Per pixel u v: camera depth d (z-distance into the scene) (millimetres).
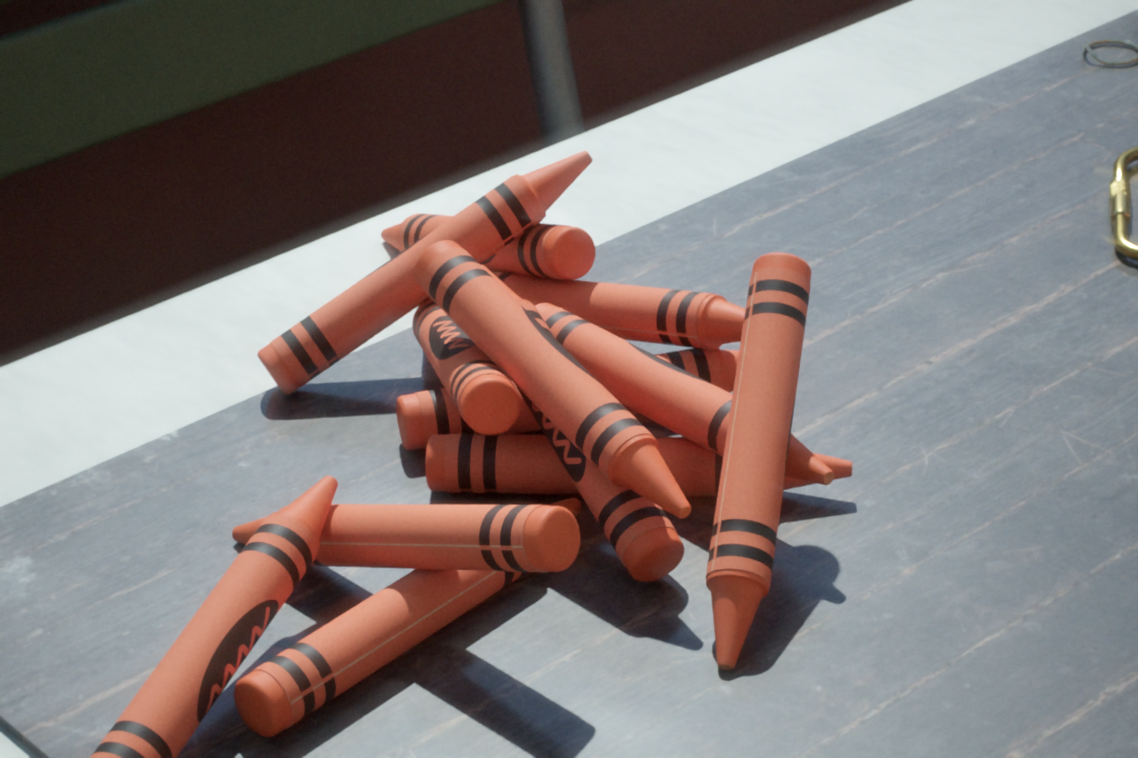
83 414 654
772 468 556
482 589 559
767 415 560
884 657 543
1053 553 575
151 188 1342
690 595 566
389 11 1202
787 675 539
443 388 624
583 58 1510
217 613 529
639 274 703
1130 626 549
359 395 651
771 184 751
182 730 512
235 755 522
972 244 711
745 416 561
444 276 601
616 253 715
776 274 577
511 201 651
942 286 690
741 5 1580
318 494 562
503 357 586
